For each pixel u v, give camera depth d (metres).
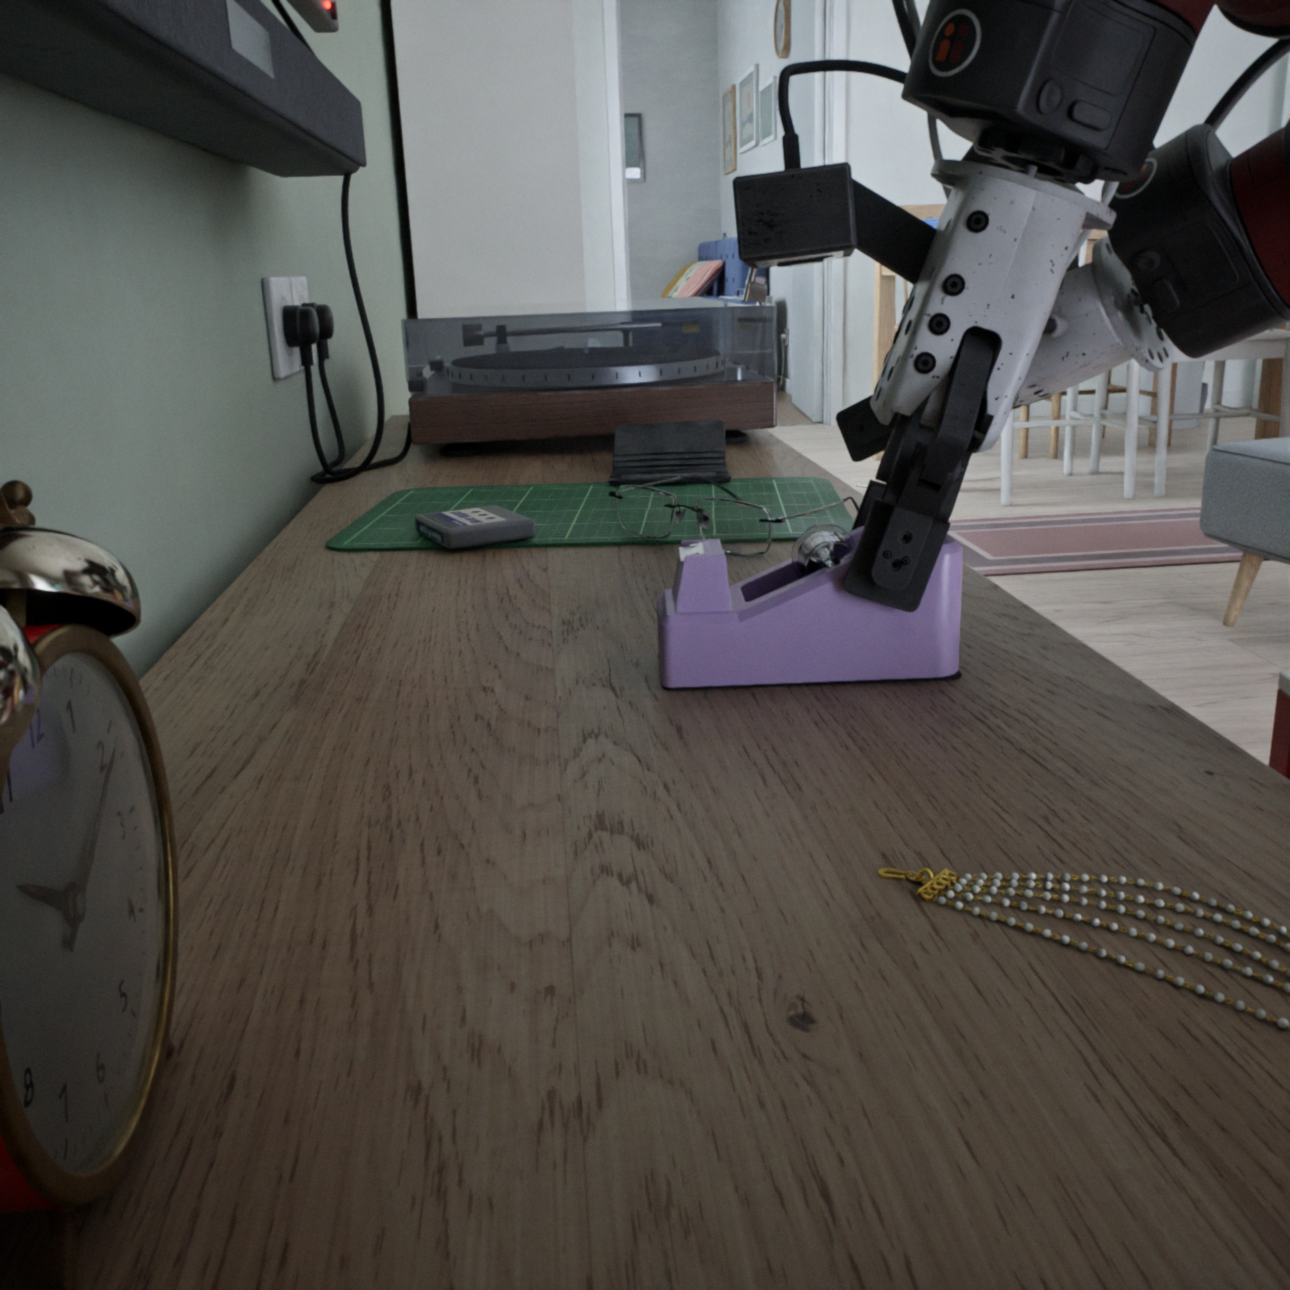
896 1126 0.262
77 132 0.634
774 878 0.369
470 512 0.862
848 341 5.383
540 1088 0.278
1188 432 4.902
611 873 0.376
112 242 0.678
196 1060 0.293
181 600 0.765
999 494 3.779
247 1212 0.244
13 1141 0.197
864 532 0.511
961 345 0.480
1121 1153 0.252
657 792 0.433
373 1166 0.256
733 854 0.385
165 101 0.580
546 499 0.981
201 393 0.839
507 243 2.201
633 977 0.320
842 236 0.485
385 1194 0.248
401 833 0.408
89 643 0.245
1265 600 2.550
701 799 0.426
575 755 0.468
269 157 0.860
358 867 0.386
